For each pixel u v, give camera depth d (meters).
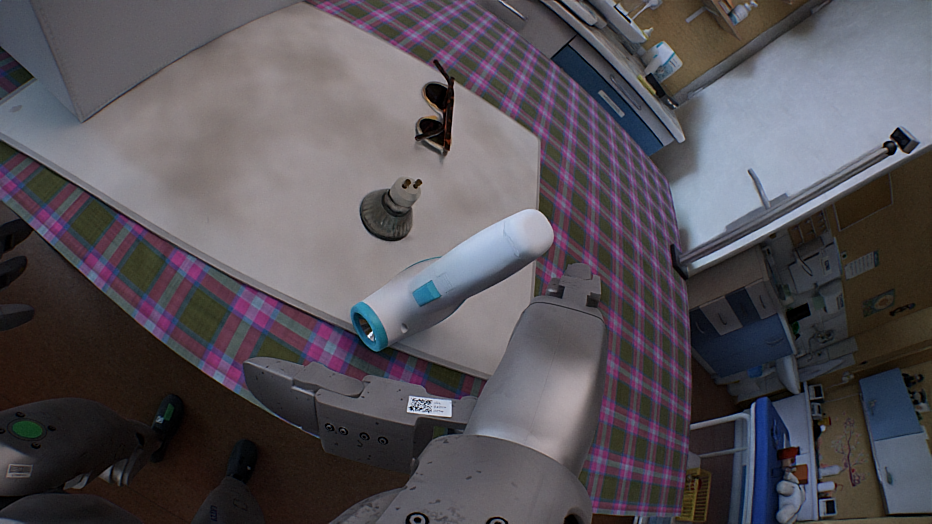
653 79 0.923
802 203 0.450
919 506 0.900
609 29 1.092
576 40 0.857
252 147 0.253
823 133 0.599
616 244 0.540
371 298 0.231
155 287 0.174
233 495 0.307
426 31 0.486
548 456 0.078
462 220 0.361
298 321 0.234
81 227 0.143
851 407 1.881
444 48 0.491
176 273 0.187
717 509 1.964
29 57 0.107
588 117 0.702
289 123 0.283
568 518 0.084
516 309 0.356
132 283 0.162
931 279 1.184
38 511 0.089
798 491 0.788
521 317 0.140
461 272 0.192
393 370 0.263
